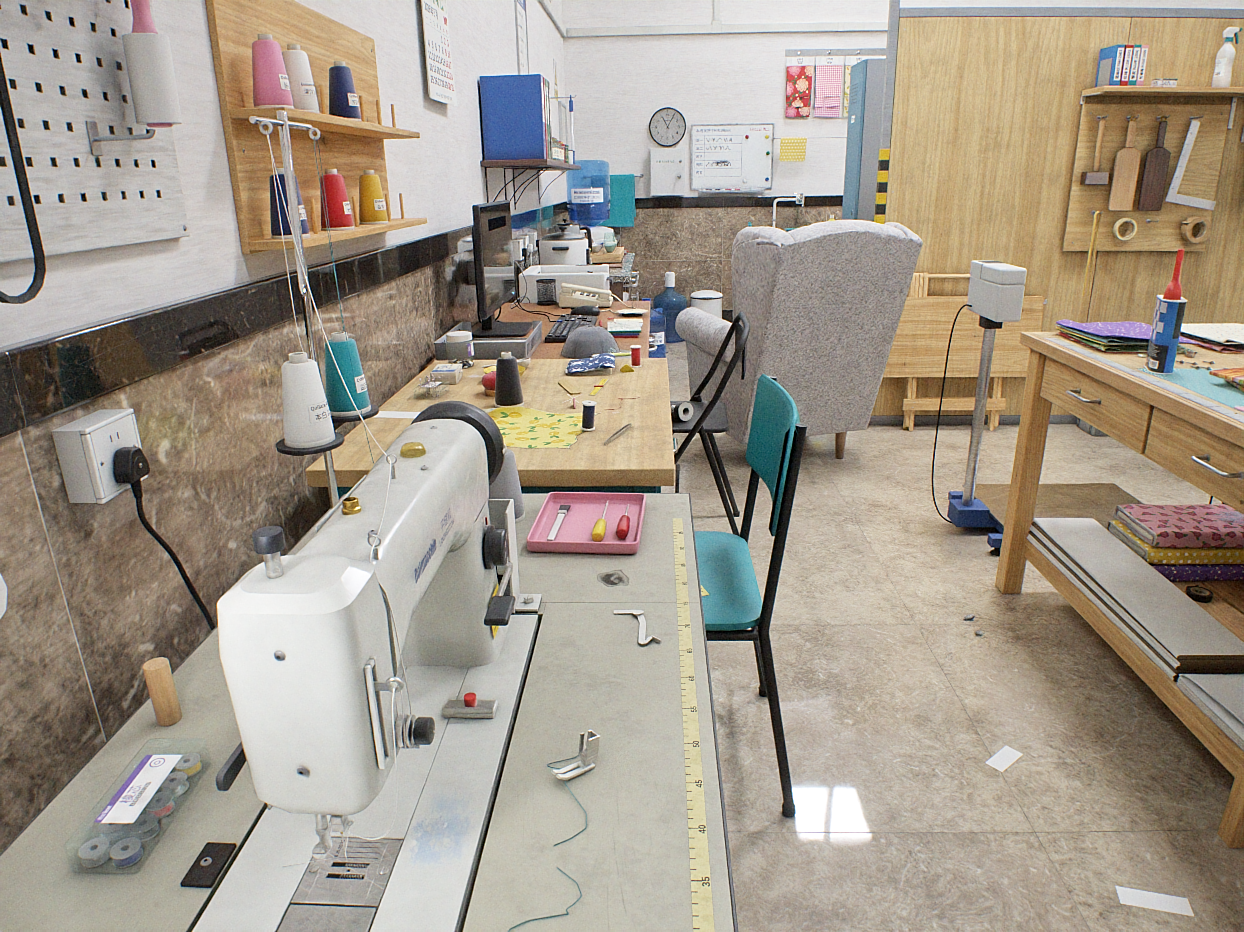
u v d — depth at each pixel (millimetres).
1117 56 3411
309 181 1524
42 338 839
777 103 6002
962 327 3915
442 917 540
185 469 1106
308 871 579
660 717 746
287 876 574
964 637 2256
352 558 552
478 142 3066
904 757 1794
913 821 1613
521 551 1087
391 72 2042
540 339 2510
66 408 862
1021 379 4074
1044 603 2422
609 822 624
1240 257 3827
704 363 3711
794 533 2942
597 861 587
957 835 1573
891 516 3069
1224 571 2108
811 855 1538
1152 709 1924
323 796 514
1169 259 3847
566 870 580
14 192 802
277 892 560
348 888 564
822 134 6060
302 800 516
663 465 1340
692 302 6296
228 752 706
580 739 678
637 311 2976
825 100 5953
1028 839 1556
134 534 994
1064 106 3646
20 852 595
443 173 2557
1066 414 4124
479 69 3079
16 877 573
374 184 1706
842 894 1450
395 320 2022
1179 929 1348
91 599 913
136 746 714
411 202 2219
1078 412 2022
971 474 2853
